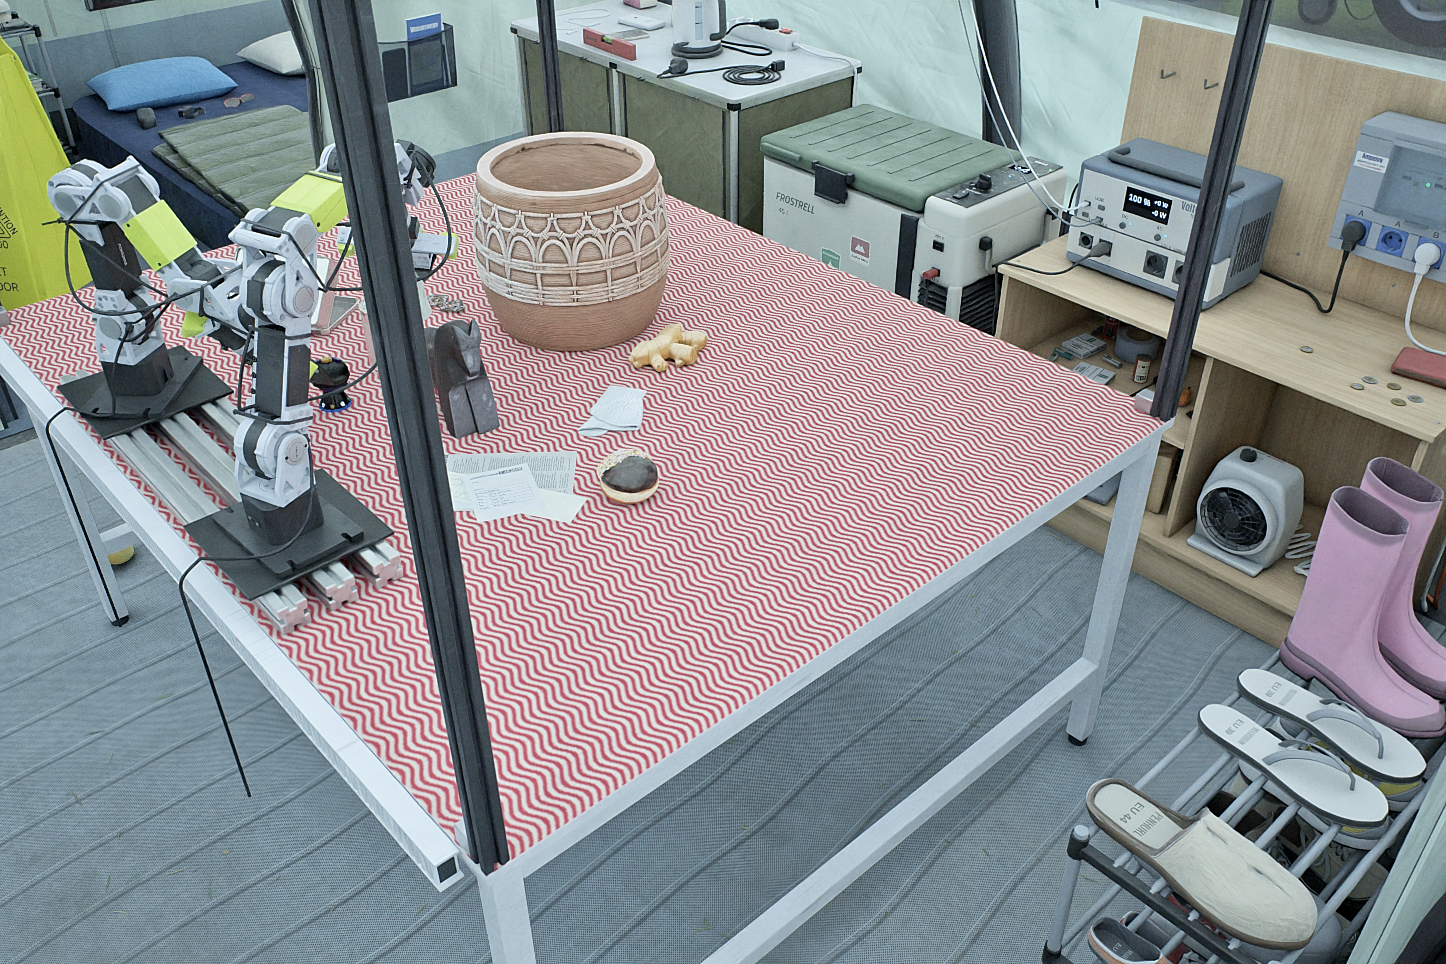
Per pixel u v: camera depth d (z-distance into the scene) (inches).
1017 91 126.86
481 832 47.97
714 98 123.85
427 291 92.53
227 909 82.14
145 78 192.56
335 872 84.52
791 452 74.38
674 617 62.16
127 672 100.76
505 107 155.42
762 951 70.62
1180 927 57.33
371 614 62.50
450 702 44.19
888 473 72.49
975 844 86.11
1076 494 73.27
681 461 73.66
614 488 69.09
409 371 36.78
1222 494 101.90
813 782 90.78
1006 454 74.06
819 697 97.91
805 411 78.21
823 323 87.94
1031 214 113.02
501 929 52.33
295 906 82.31
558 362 83.56
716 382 81.25
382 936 80.40
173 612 106.82
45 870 84.81
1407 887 44.14
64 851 86.11
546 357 84.14
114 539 101.67
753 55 133.76
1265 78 98.84
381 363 36.63
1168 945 66.24
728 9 155.76
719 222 102.75
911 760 92.42
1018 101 127.87
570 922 81.16
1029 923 80.87
